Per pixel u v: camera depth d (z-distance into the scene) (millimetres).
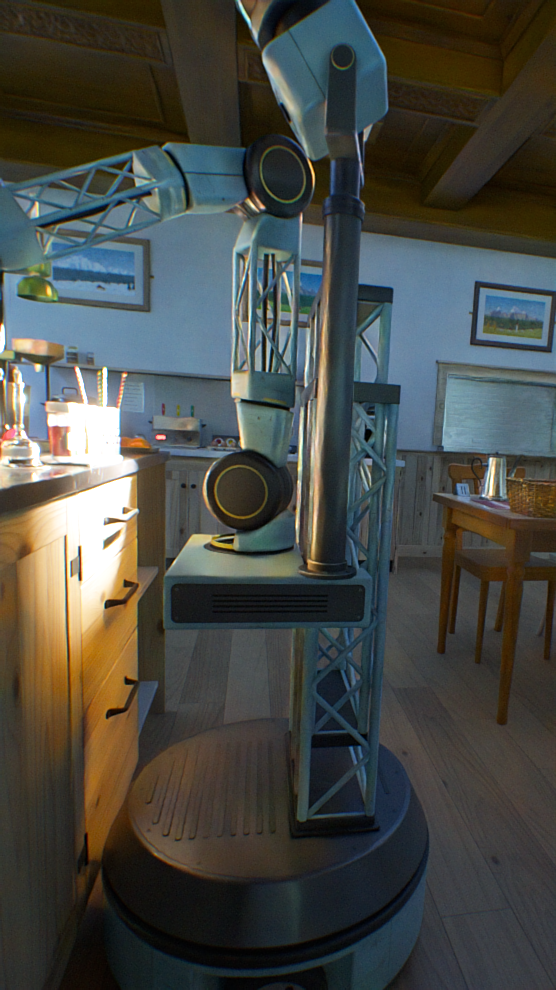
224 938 864
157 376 4376
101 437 1328
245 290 4400
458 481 2925
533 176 4170
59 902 916
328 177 4154
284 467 1072
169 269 4288
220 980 936
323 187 4158
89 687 1046
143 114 3649
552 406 5288
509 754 1882
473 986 1067
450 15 2654
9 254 761
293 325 982
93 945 1105
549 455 5004
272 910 879
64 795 928
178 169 836
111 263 4191
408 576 4296
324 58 728
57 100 3548
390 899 967
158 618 1964
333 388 826
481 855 1410
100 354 4280
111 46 2704
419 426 4888
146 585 1724
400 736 1956
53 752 870
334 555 866
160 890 905
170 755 1214
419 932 1177
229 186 877
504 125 3166
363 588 877
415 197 4306
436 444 4927
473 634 3060
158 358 4369
